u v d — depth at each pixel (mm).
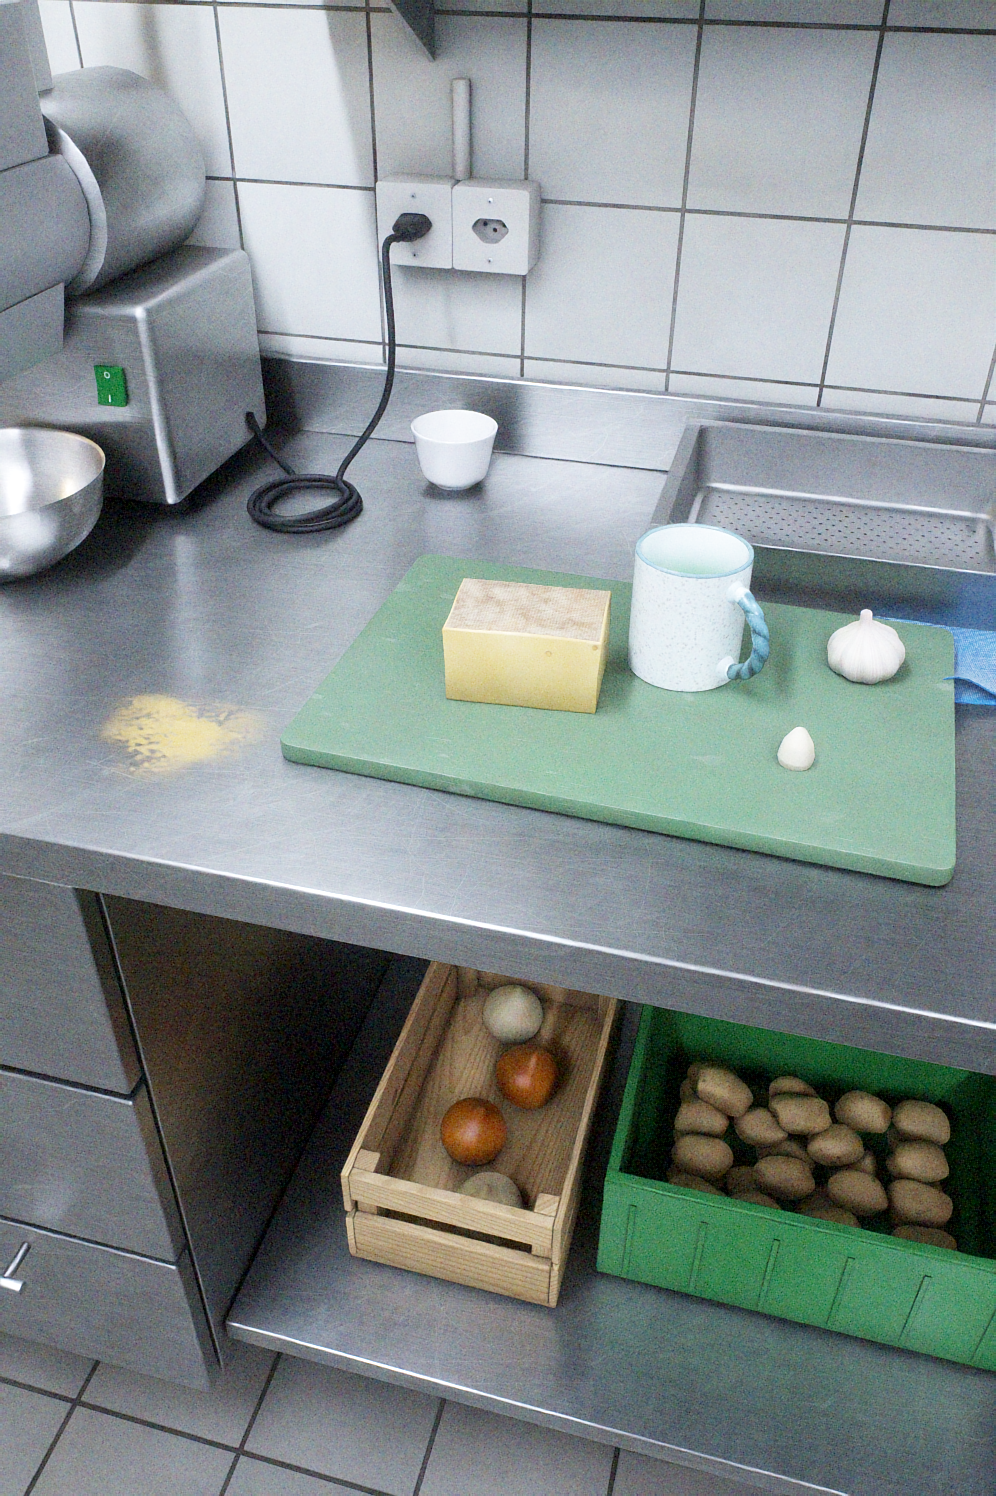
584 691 837
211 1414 1334
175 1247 1049
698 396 1188
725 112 1044
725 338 1154
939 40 975
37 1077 943
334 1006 1382
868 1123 1300
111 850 750
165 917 924
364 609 998
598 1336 1178
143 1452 1302
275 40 1105
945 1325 1122
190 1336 1133
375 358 1259
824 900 719
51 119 954
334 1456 1300
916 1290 1103
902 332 1110
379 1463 1295
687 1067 1428
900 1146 1263
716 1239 1138
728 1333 1182
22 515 952
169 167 1065
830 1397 1133
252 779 810
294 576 1043
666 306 1151
